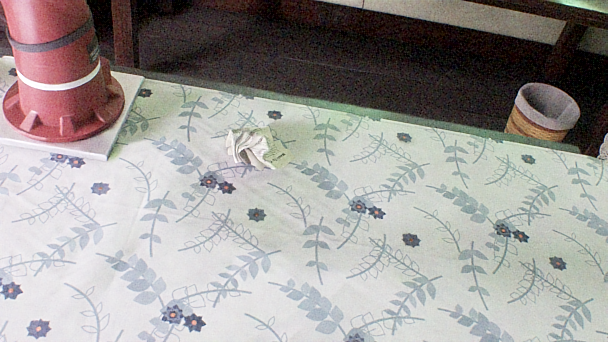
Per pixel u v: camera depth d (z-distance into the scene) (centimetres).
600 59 290.3
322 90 255.0
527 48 290.1
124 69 113.2
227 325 77.0
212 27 278.2
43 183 89.4
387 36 292.8
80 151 93.5
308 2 283.3
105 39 258.9
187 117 105.3
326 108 113.6
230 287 81.2
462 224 96.4
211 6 289.2
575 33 270.0
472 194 101.9
